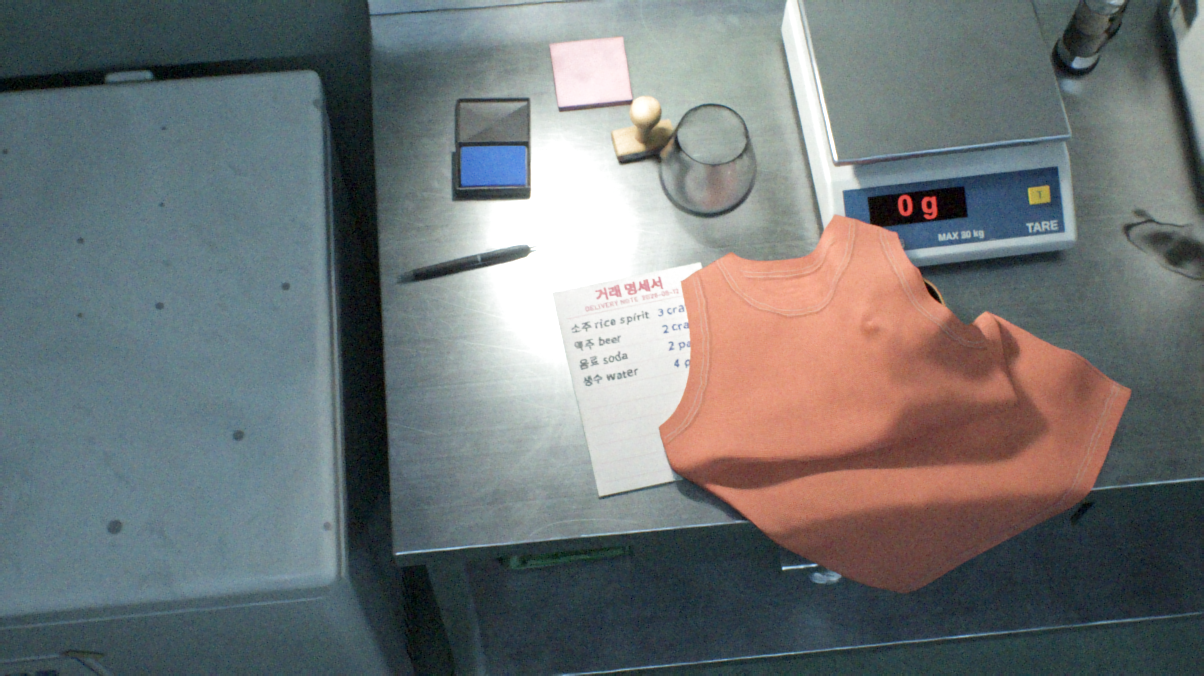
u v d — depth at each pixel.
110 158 1.610
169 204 1.590
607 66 1.665
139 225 1.580
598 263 1.583
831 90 1.558
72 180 1.599
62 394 1.506
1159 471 1.505
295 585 1.442
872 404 1.496
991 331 1.523
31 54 1.766
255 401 1.506
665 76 1.673
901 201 1.554
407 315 1.556
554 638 2.065
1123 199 1.623
